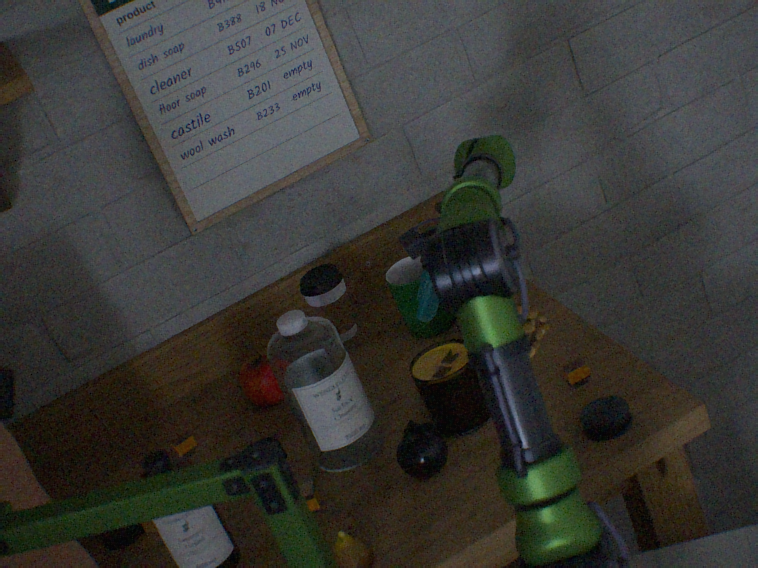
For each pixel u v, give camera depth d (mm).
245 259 1983
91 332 1921
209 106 1872
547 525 1216
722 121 2242
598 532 1227
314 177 1981
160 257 1926
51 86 1789
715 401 2433
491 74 2047
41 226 1844
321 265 1952
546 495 1206
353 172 2003
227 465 1162
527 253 2176
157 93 1837
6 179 1806
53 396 1929
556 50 2074
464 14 1997
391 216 2052
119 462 1895
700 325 2367
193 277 1956
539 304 1864
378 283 2056
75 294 1898
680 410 1557
